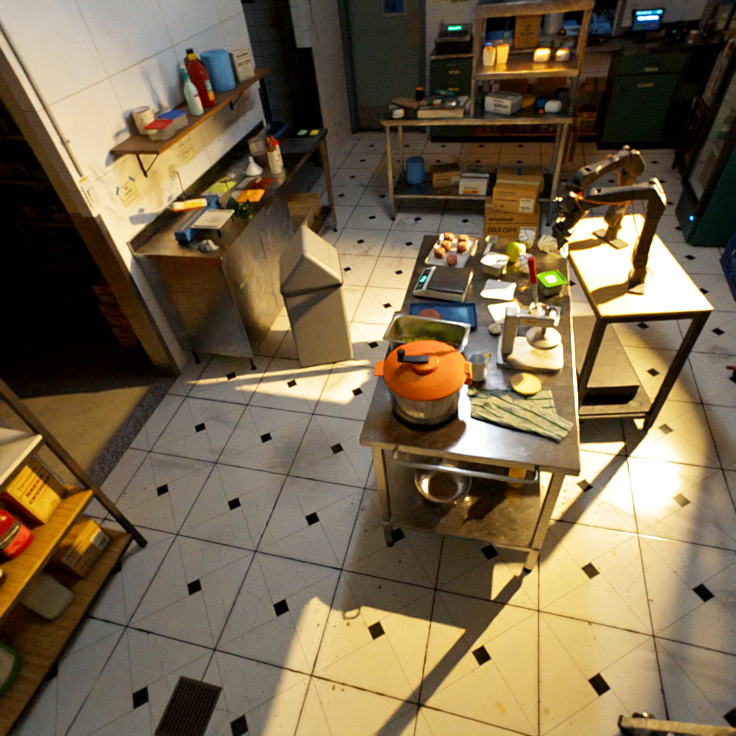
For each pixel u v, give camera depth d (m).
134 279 2.836
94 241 2.628
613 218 2.426
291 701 1.937
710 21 4.576
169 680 2.030
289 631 2.122
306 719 1.891
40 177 3.687
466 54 5.158
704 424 2.692
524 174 4.318
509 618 2.081
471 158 5.495
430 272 2.339
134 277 2.834
